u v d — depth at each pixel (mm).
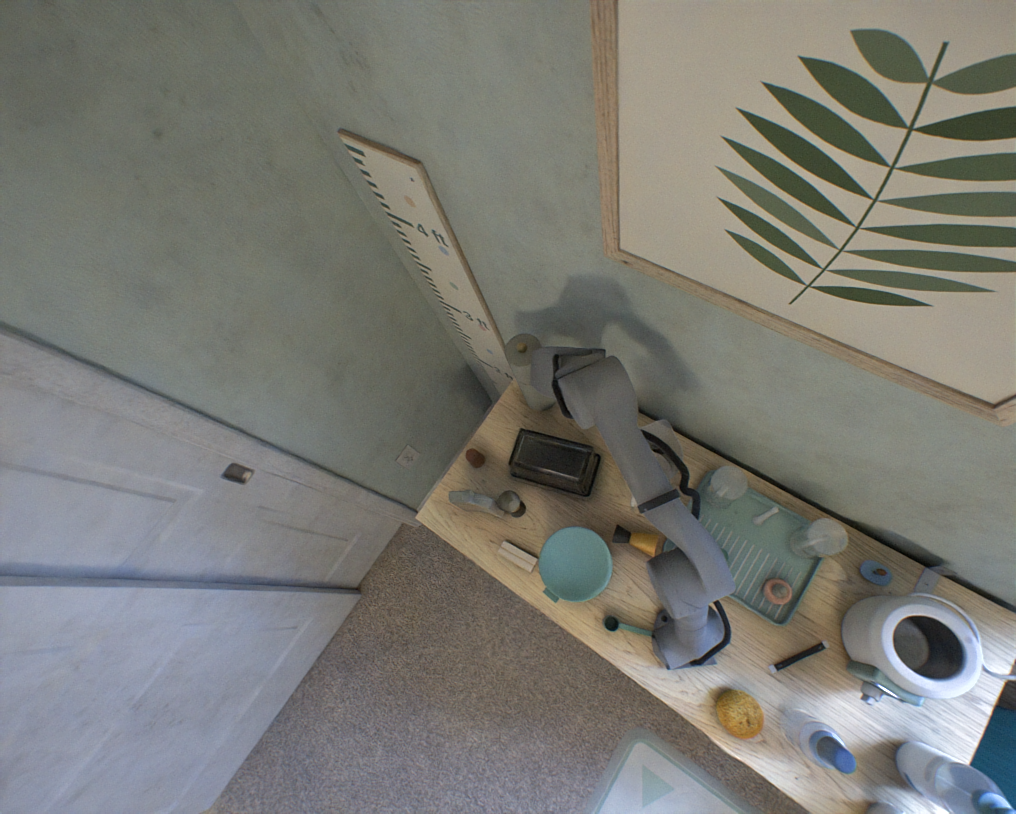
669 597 497
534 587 988
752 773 1548
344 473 1438
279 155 831
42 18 562
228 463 1133
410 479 1788
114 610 1032
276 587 1495
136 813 1466
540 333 1060
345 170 933
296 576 1593
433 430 1747
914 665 786
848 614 835
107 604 1011
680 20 348
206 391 938
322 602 1730
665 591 498
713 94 378
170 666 1260
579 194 591
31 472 817
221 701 1527
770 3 310
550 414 1102
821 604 883
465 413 1886
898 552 928
